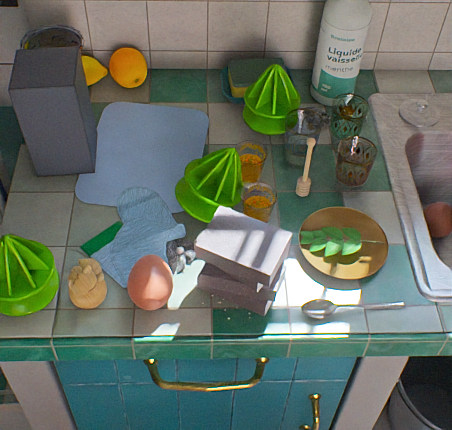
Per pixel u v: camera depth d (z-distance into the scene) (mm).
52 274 799
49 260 810
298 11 1085
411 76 1174
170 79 1148
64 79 874
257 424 1123
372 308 857
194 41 1124
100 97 1112
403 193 986
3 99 1224
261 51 1144
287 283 878
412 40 1137
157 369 923
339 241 903
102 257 893
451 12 1096
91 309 842
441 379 1624
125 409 1061
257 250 782
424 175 1148
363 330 835
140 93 1122
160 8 1072
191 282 874
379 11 1090
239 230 801
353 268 890
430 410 1606
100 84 1134
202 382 993
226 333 826
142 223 920
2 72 1176
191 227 935
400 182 1001
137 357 848
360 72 1178
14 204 952
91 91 1121
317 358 942
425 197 1188
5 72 1176
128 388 999
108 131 1054
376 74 1175
